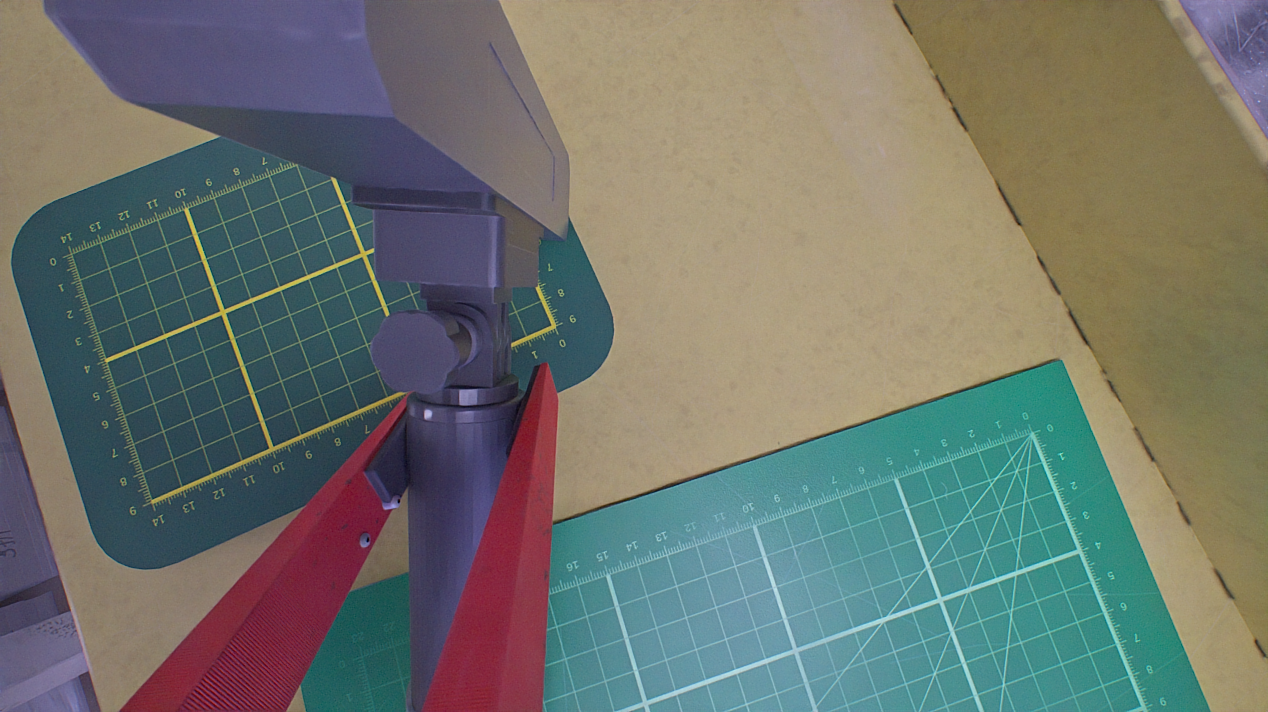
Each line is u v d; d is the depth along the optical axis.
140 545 0.145
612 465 0.153
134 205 0.158
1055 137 0.143
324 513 0.078
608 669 0.143
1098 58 0.126
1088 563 0.150
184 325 0.154
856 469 0.152
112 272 0.155
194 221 0.158
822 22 0.174
